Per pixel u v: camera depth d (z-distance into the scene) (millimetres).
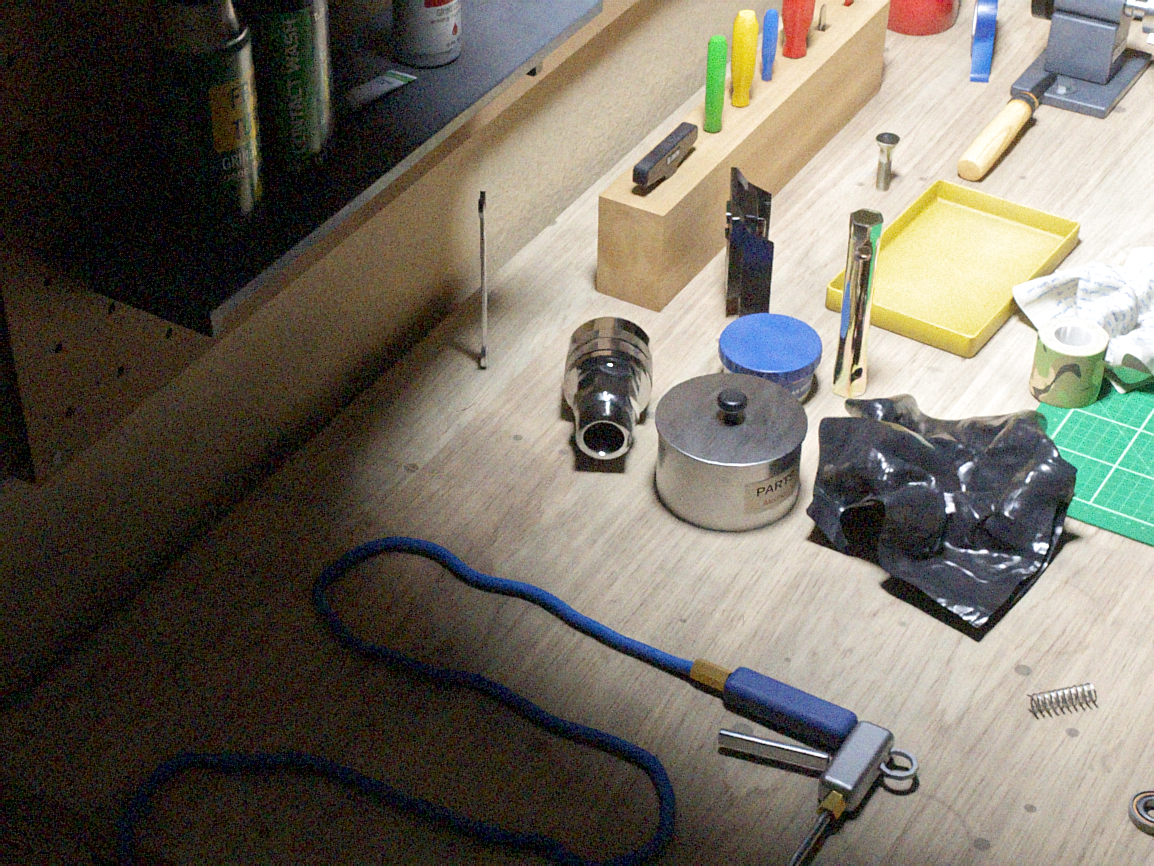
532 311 1808
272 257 1322
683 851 1346
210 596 1544
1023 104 1980
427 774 1403
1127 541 1558
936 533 1534
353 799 1389
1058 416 1668
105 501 1517
